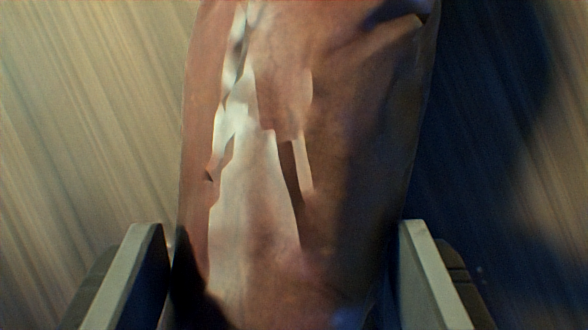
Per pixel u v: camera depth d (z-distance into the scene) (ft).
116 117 0.482
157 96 0.482
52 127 0.481
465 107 0.492
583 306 0.510
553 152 0.498
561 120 0.496
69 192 0.485
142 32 0.477
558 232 0.504
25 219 0.486
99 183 0.486
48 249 0.489
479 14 0.486
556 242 0.504
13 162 0.482
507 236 0.502
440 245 0.356
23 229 0.486
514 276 0.505
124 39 0.477
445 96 0.491
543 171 0.499
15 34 0.474
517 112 0.494
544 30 0.489
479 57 0.489
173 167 0.487
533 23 0.489
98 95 0.480
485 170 0.497
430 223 0.499
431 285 0.300
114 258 0.320
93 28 0.476
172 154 0.486
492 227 0.501
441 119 0.492
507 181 0.499
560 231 0.504
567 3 0.488
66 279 0.491
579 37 0.491
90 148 0.483
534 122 0.495
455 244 0.501
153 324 0.344
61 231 0.488
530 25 0.489
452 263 0.338
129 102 0.481
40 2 0.472
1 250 0.487
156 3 0.476
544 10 0.488
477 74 0.490
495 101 0.493
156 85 0.481
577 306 0.510
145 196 0.488
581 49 0.492
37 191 0.484
